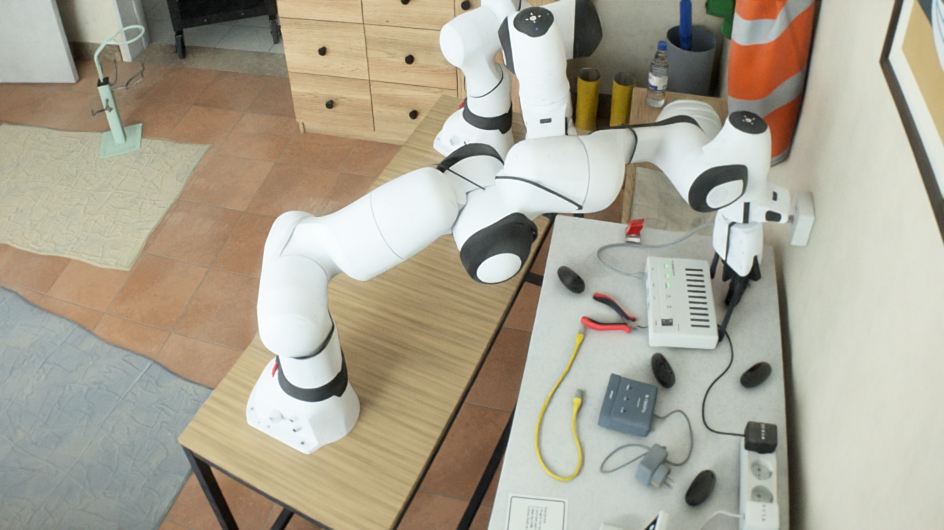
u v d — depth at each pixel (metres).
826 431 1.046
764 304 1.418
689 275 1.447
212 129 3.390
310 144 3.245
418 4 2.747
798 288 1.360
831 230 1.190
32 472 2.082
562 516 1.135
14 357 2.435
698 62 2.699
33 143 3.433
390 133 3.132
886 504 0.764
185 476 2.071
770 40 1.387
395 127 3.106
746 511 1.030
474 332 1.532
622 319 1.431
